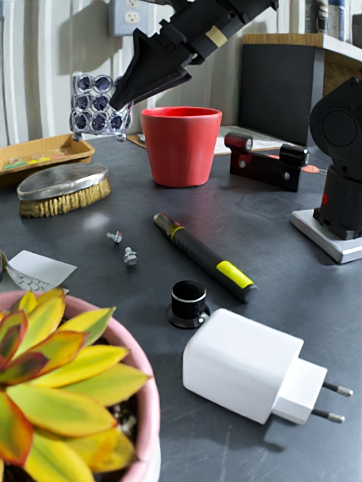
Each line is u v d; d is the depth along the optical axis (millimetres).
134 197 387
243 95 802
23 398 86
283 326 207
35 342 108
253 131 761
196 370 145
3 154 546
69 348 101
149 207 362
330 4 646
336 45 537
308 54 567
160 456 129
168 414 150
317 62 568
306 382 137
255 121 793
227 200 384
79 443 82
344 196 269
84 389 99
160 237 305
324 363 177
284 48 618
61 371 100
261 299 231
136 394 111
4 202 380
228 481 116
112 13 527
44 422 79
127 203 372
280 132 726
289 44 601
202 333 150
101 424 80
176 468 123
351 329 200
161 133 367
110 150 584
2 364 88
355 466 113
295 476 115
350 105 226
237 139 426
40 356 88
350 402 149
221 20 247
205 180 427
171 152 380
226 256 280
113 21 534
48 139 586
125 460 76
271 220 341
